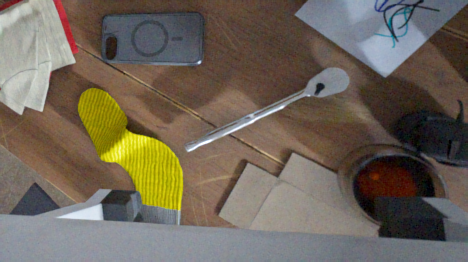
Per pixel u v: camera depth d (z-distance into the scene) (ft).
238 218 1.644
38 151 2.053
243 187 1.633
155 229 0.239
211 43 1.677
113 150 1.769
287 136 1.565
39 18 1.965
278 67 1.572
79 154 1.954
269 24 1.581
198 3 1.695
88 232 0.246
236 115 1.643
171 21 1.705
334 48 1.491
